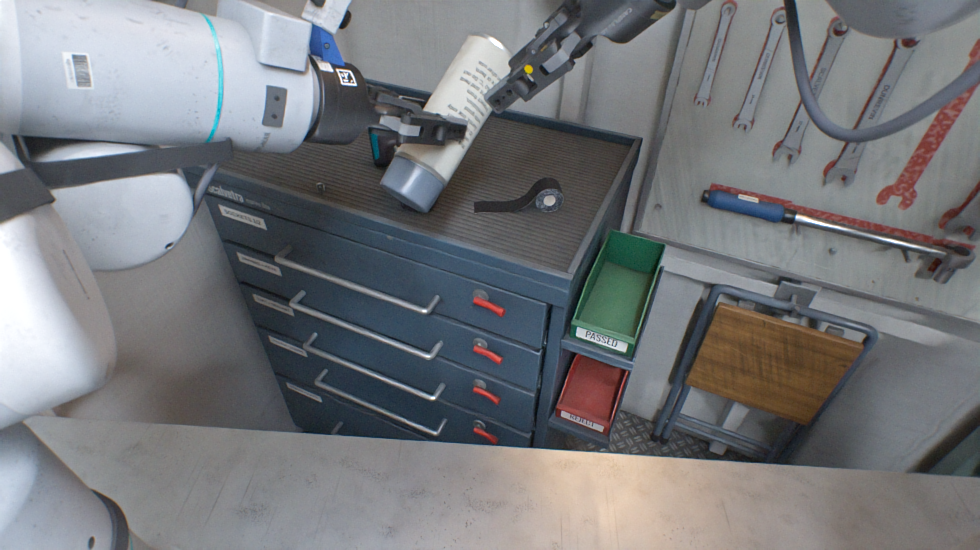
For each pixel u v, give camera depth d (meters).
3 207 0.225
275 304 1.104
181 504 0.551
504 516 0.549
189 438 0.607
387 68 1.278
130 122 0.351
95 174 0.353
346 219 0.842
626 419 1.651
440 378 1.013
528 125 1.107
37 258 0.231
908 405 1.241
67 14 0.311
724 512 0.558
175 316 1.041
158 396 1.059
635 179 1.183
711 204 0.993
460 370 0.968
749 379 1.207
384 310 0.954
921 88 0.787
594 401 1.005
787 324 1.084
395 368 1.059
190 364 1.111
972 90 0.764
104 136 0.355
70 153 0.351
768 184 0.964
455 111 0.565
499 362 0.865
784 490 0.577
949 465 1.149
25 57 0.298
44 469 0.320
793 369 1.140
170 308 1.025
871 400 1.275
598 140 1.064
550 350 0.856
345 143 0.492
